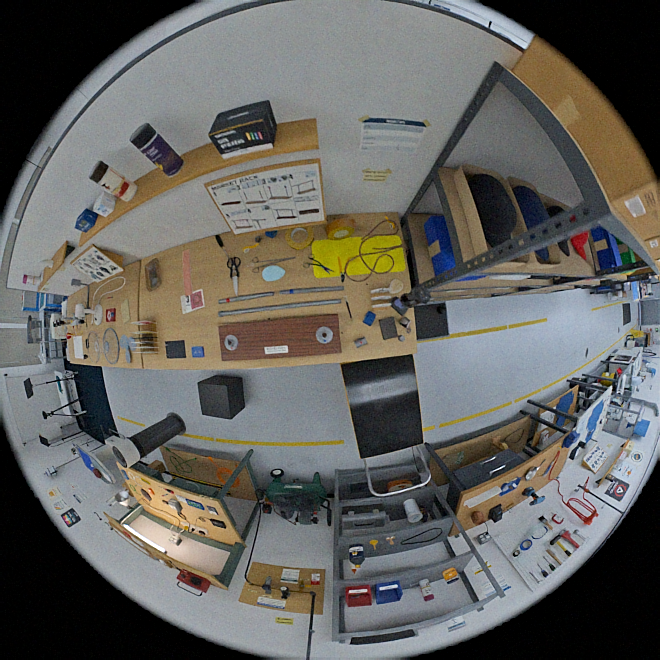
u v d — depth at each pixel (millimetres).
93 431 1832
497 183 493
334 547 839
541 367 1861
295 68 225
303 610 362
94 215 380
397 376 1239
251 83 244
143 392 1864
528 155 407
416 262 992
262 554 920
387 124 430
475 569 477
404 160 600
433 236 913
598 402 951
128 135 216
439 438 1847
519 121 273
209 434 1852
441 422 1853
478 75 176
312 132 398
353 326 983
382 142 512
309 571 776
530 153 391
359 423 1230
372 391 1236
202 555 715
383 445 1225
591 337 1866
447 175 598
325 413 1860
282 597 453
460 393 1861
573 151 107
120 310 989
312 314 985
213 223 886
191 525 939
